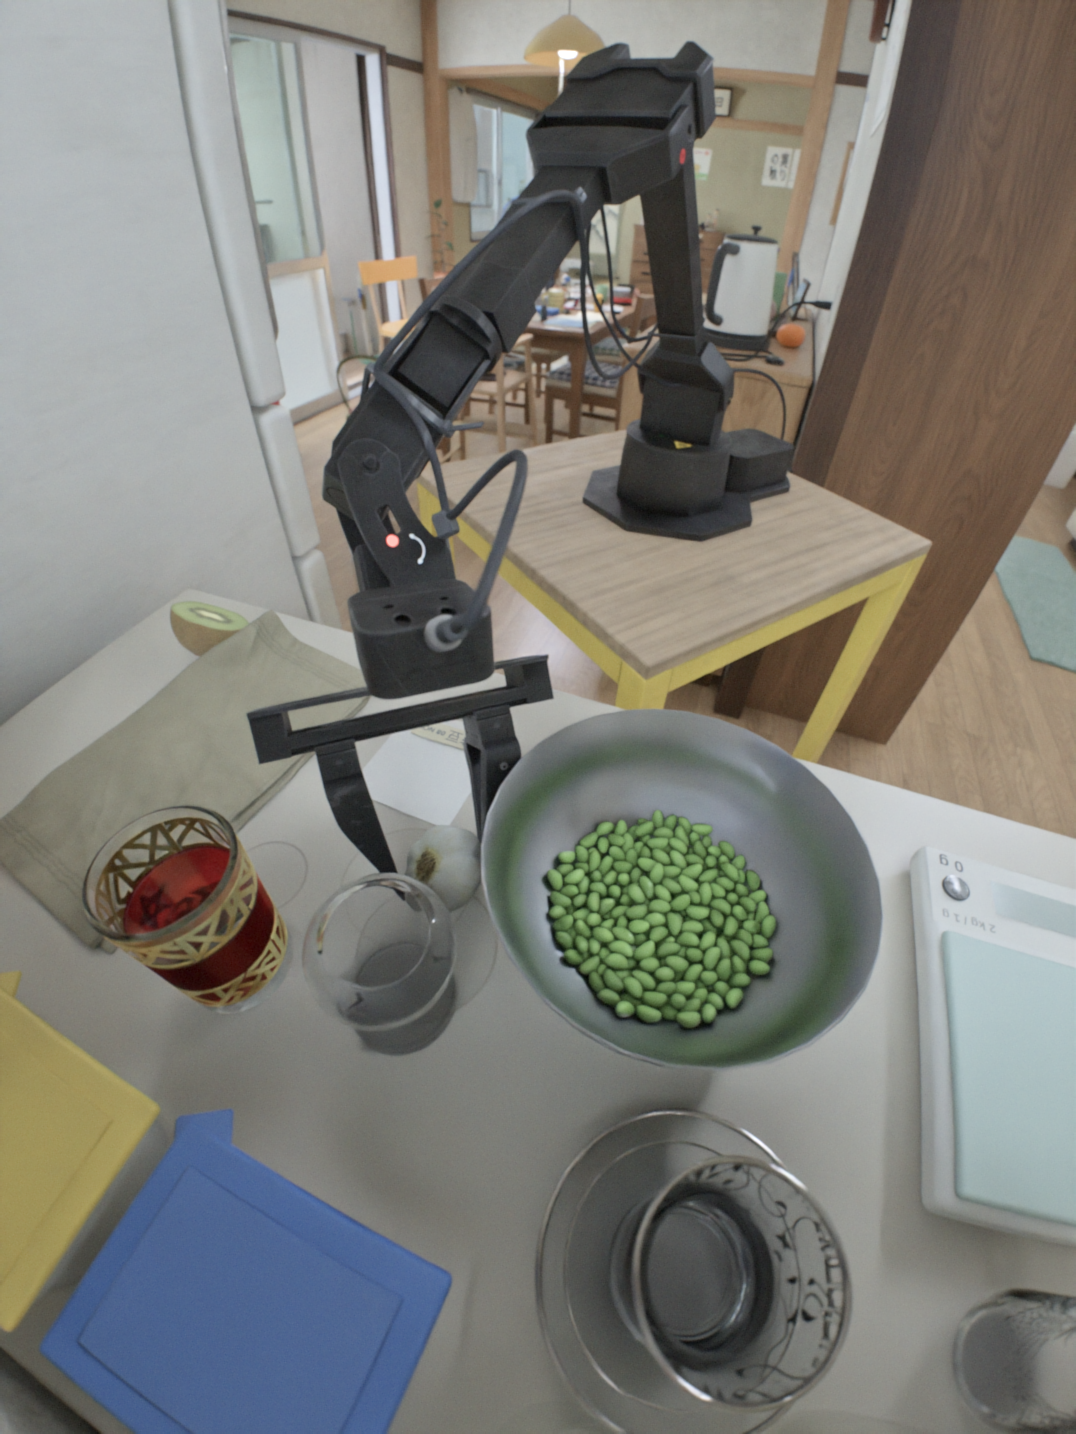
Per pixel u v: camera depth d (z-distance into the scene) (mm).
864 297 926
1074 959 271
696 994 264
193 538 567
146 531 513
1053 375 929
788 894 295
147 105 370
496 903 251
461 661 196
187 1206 170
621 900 298
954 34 633
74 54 301
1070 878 333
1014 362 943
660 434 633
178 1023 259
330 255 4321
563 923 283
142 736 384
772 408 1168
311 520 732
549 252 295
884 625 733
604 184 306
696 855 315
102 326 414
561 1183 204
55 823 329
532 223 295
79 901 294
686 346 535
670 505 639
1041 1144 206
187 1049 251
